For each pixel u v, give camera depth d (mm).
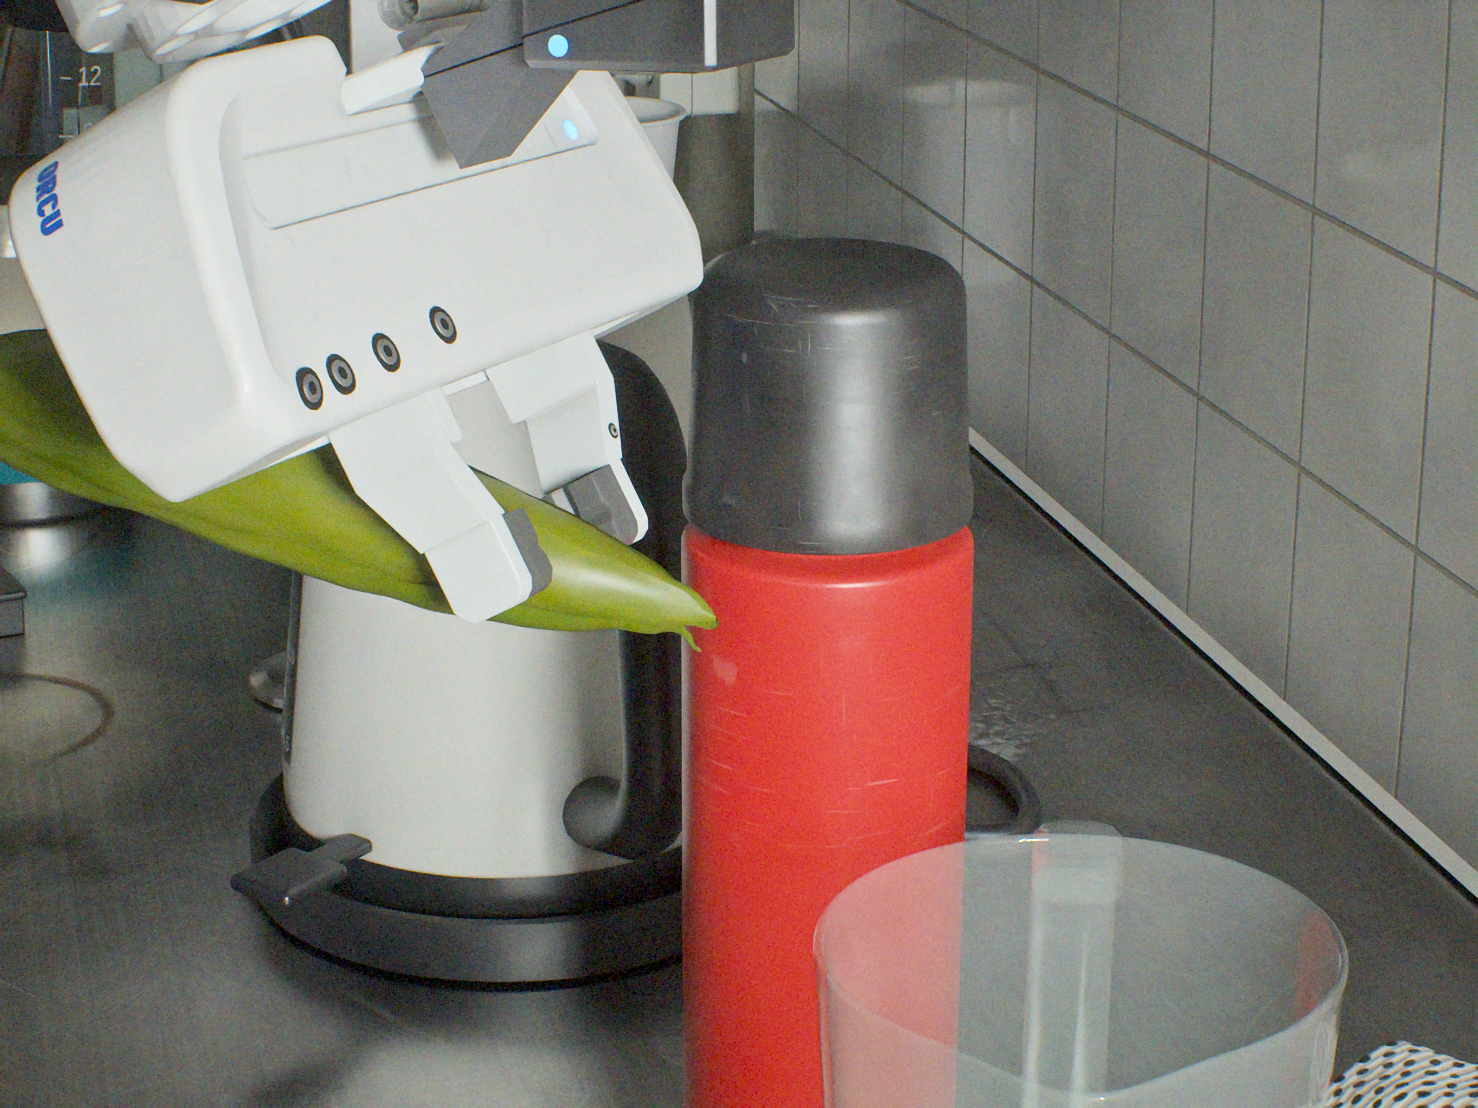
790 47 631
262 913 1036
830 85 1739
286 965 1000
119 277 572
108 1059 937
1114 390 1353
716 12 596
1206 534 1265
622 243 703
